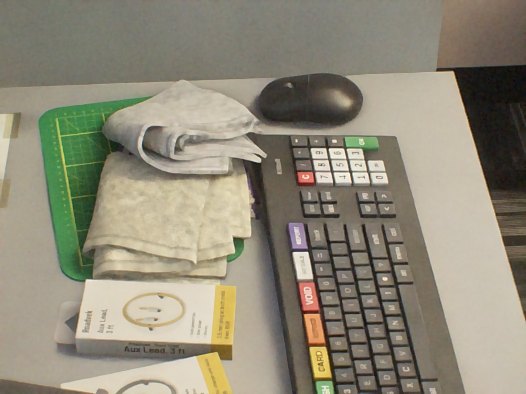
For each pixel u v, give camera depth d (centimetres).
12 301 139.8
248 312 139.2
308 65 165.9
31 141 157.4
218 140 152.1
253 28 161.9
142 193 144.2
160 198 143.8
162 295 137.7
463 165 155.5
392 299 138.1
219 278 141.6
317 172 150.7
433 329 136.3
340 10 161.2
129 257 140.8
